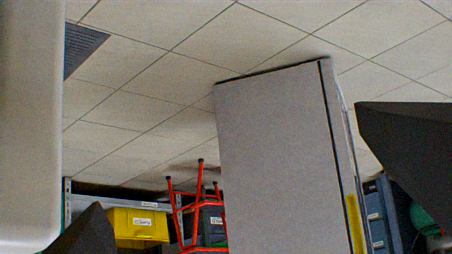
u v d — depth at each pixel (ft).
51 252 0.346
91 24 5.170
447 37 6.067
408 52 6.340
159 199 11.838
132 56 5.833
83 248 0.360
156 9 5.045
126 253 11.425
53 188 1.048
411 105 0.379
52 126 1.092
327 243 5.523
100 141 8.156
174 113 7.419
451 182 0.339
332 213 5.607
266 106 6.262
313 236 5.596
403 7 5.393
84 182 10.102
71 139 7.964
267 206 5.869
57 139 1.094
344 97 7.452
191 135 8.282
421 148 0.358
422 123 0.343
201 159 9.364
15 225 0.970
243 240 5.834
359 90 7.272
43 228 1.005
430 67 6.786
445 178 0.344
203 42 5.702
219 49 5.875
